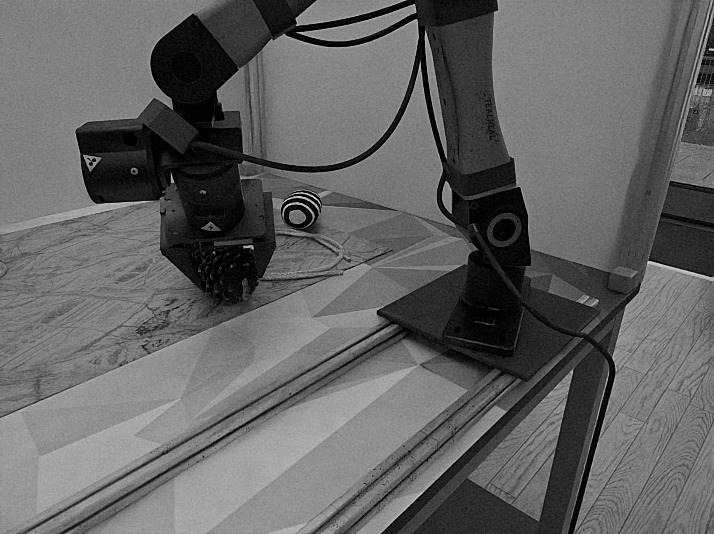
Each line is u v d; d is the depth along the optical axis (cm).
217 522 39.8
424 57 55.0
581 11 74.0
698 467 149.8
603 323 69.6
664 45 68.8
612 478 145.4
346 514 38.2
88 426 48.7
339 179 114.0
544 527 98.3
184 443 44.7
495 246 56.7
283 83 116.8
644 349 203.9
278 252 85.2
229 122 58.5
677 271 269.8
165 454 43.5
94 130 47.1
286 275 76.1
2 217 93.1
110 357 58.2
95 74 97.4
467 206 58.0
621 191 77.4
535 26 78.5
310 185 120.3
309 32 107.6
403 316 62.8
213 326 64.7
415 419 50.6
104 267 78.6
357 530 39.1
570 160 80.9
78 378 54.7
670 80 66.9
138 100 104.4
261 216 59.0
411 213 103.9
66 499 38.8
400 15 92.8
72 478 43.2
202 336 62.8
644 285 254.3
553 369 59.2
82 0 92.4
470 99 51.1
